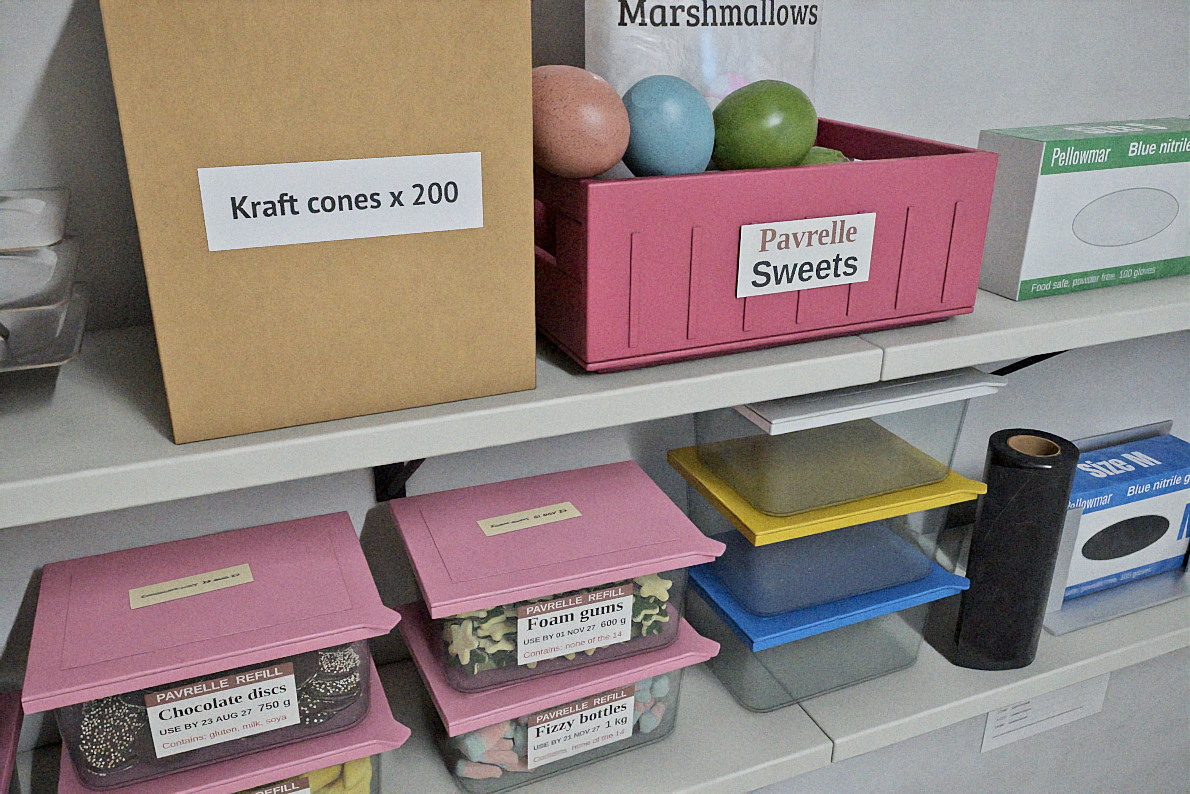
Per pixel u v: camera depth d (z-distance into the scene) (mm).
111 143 651
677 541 718
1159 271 824
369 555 835
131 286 687
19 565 725
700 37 661
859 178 628
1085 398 1119
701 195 586
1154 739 1449
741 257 610
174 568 678
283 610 635
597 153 547
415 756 773
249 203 489
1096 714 1364
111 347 652
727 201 594
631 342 600
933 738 1237
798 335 653
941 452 1060
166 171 469
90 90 635
